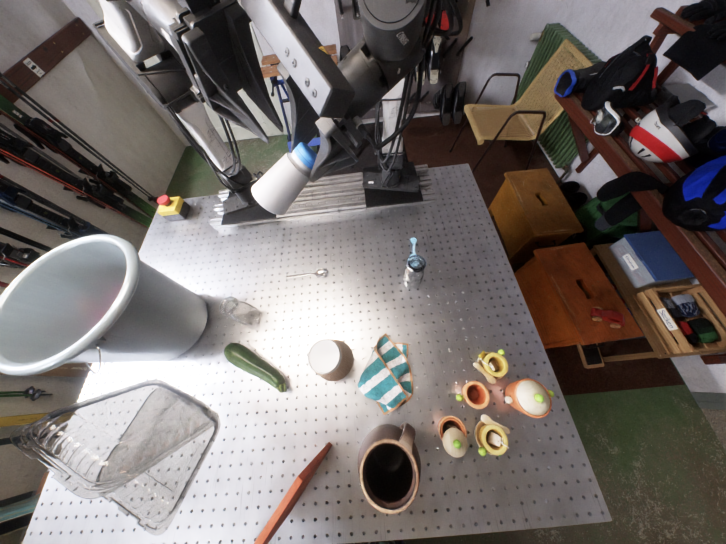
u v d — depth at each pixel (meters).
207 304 0.694
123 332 0.439
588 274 1.106
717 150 0.880
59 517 0.486
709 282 0.758
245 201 0.778
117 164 1.850
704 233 0.808
